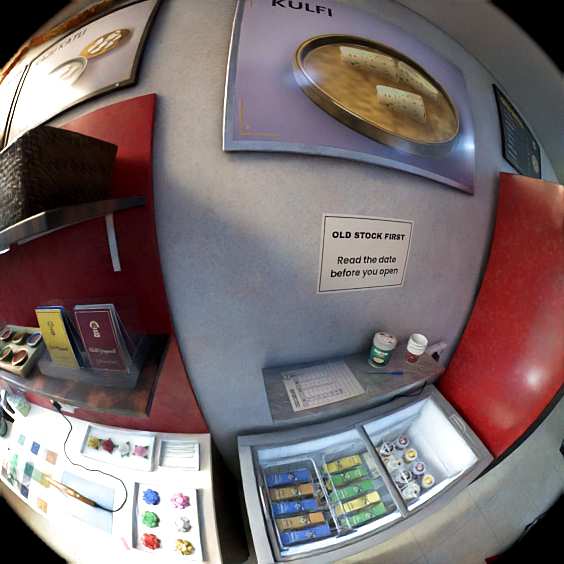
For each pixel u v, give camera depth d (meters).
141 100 0.288
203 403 0.663
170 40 0.236
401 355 0.677
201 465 0.580
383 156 0.444
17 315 0.359
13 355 0.265
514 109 0.401
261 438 0.731
